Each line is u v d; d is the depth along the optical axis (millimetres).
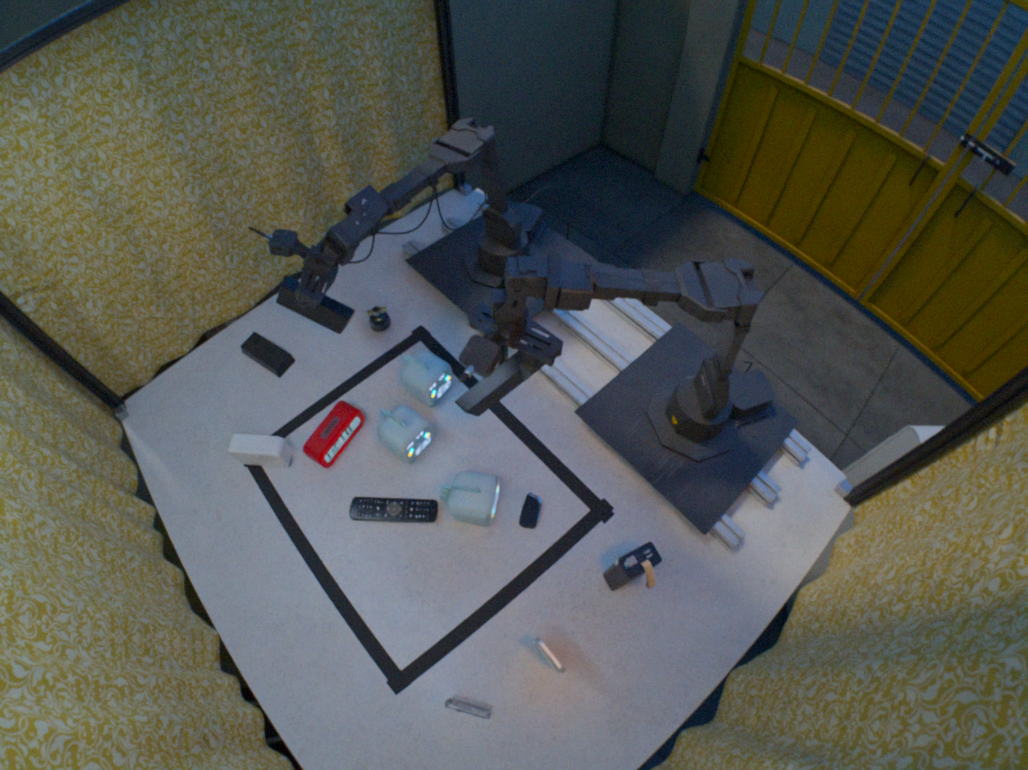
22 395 756
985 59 2694
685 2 1980
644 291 665
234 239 1165
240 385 1210
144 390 1224
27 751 325
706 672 826
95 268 948
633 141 2885
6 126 628
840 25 3596
